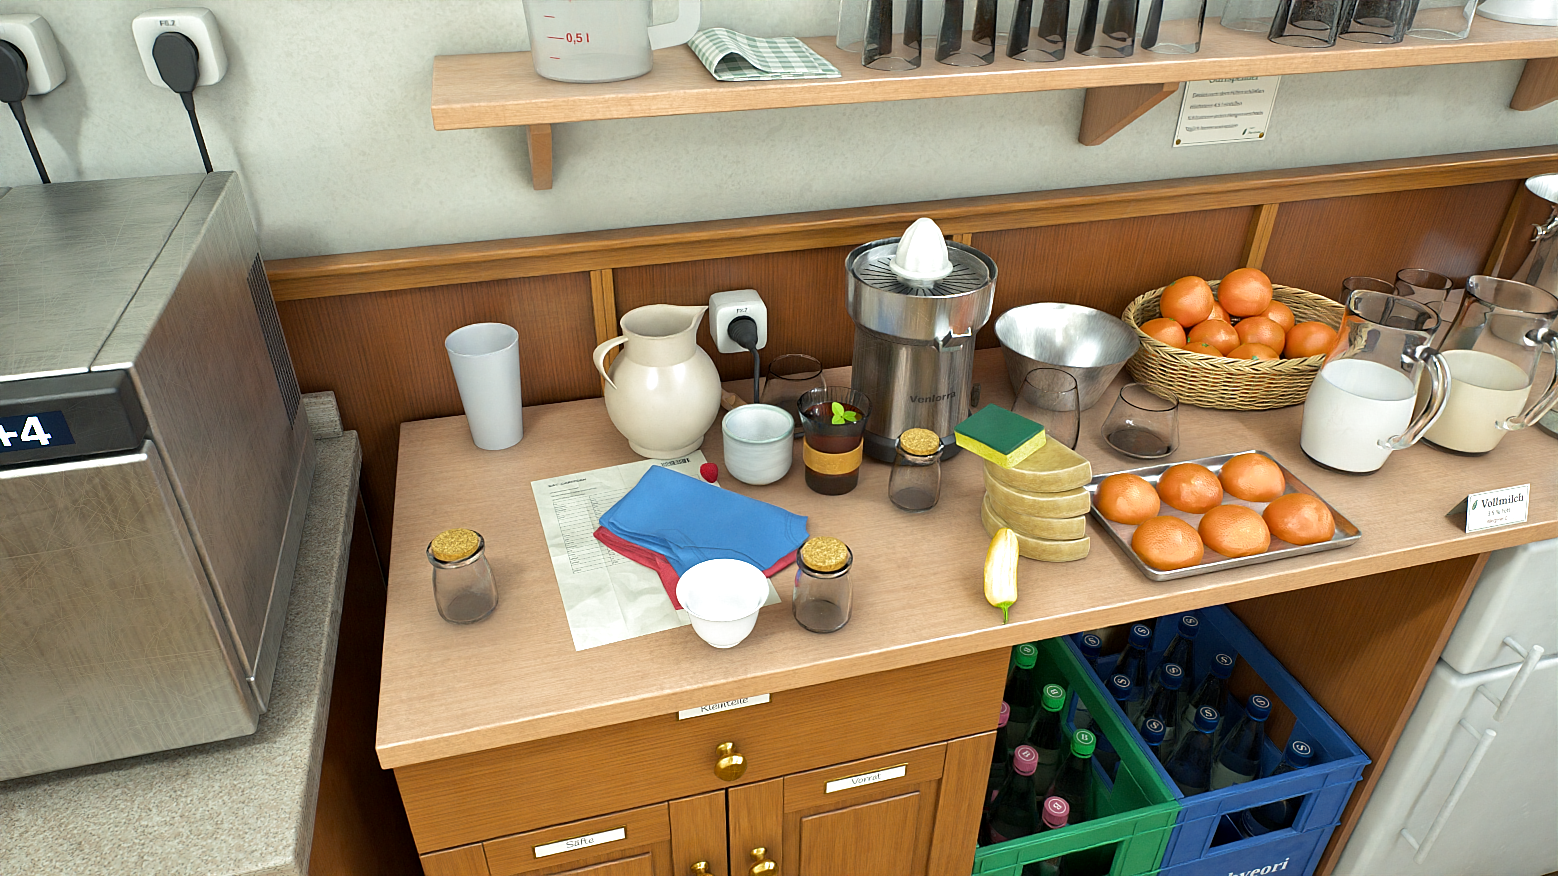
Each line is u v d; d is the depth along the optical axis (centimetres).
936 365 117.3
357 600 123.7
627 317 121.0
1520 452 128.0
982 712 110.6
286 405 110.6
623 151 123.7
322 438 128.4
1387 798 146.3
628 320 121.3
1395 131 152.2
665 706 94.4
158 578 75.8
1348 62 118.7
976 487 120.9
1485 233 167.1
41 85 100.4
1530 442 130.0
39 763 81.7
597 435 129.8
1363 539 113.1
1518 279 149.8
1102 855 158.2
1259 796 141.2
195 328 84.1
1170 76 113.6
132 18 103.5
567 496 118.7
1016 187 140.4
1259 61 115.5
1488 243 168.4
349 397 130.6
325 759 98.2
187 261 84.8
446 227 122.9
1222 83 139.9
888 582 106.5
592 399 137.3
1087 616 103.5
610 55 101.4
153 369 73.6
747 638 99.4
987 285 113.4
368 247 121.8
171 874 77.7
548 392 137.6
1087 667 158.3
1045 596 104.8
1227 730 172.6
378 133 115.3
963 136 134.3
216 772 85.6
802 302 140.5
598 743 97.6
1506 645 130.1
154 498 72.4
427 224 122.1
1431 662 133.1
